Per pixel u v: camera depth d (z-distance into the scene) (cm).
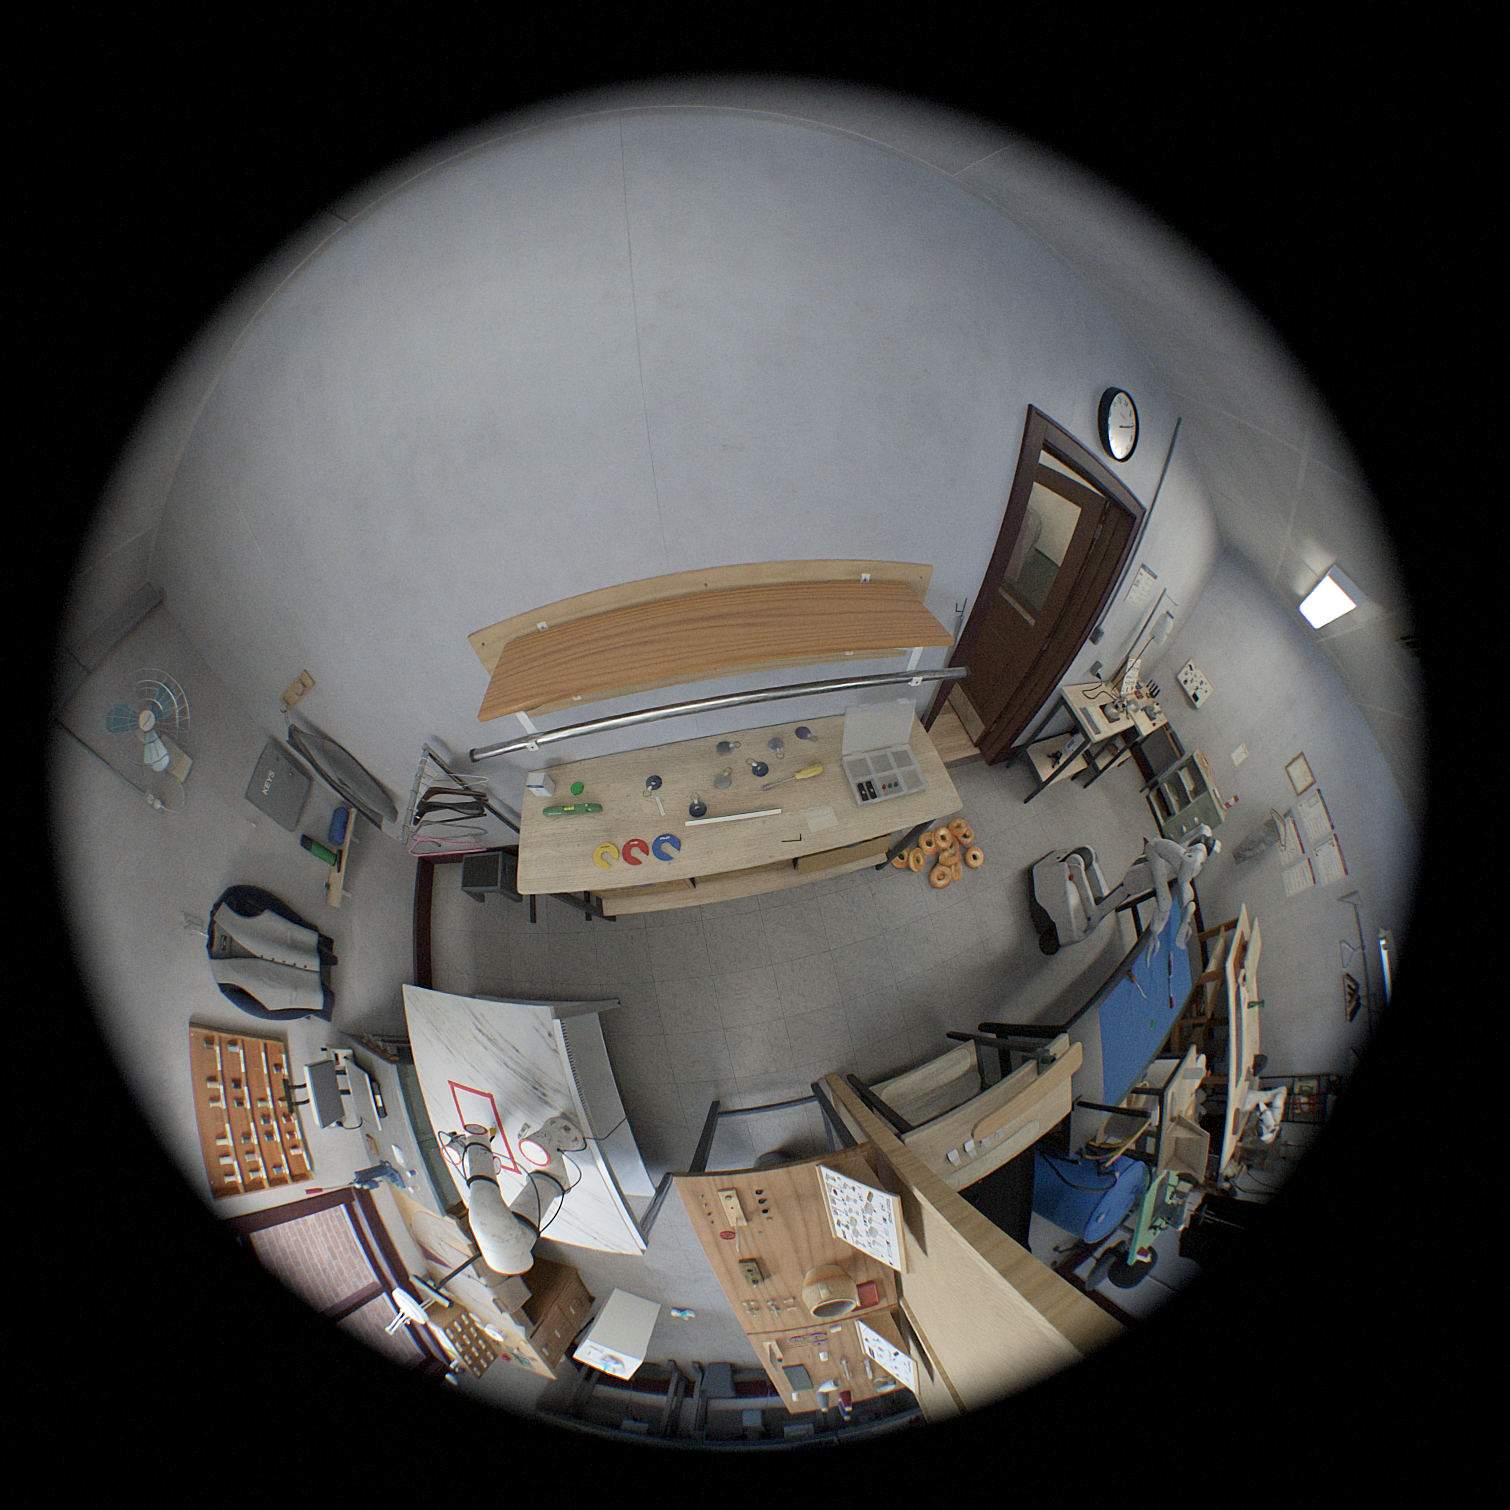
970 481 54.6
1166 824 140.4
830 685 69.2
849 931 163.1
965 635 102.5
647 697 106.8
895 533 70.8
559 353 21.8
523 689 61.9
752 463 53.6
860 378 34.6
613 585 73.0
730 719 123.5
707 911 173.2
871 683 70.1
